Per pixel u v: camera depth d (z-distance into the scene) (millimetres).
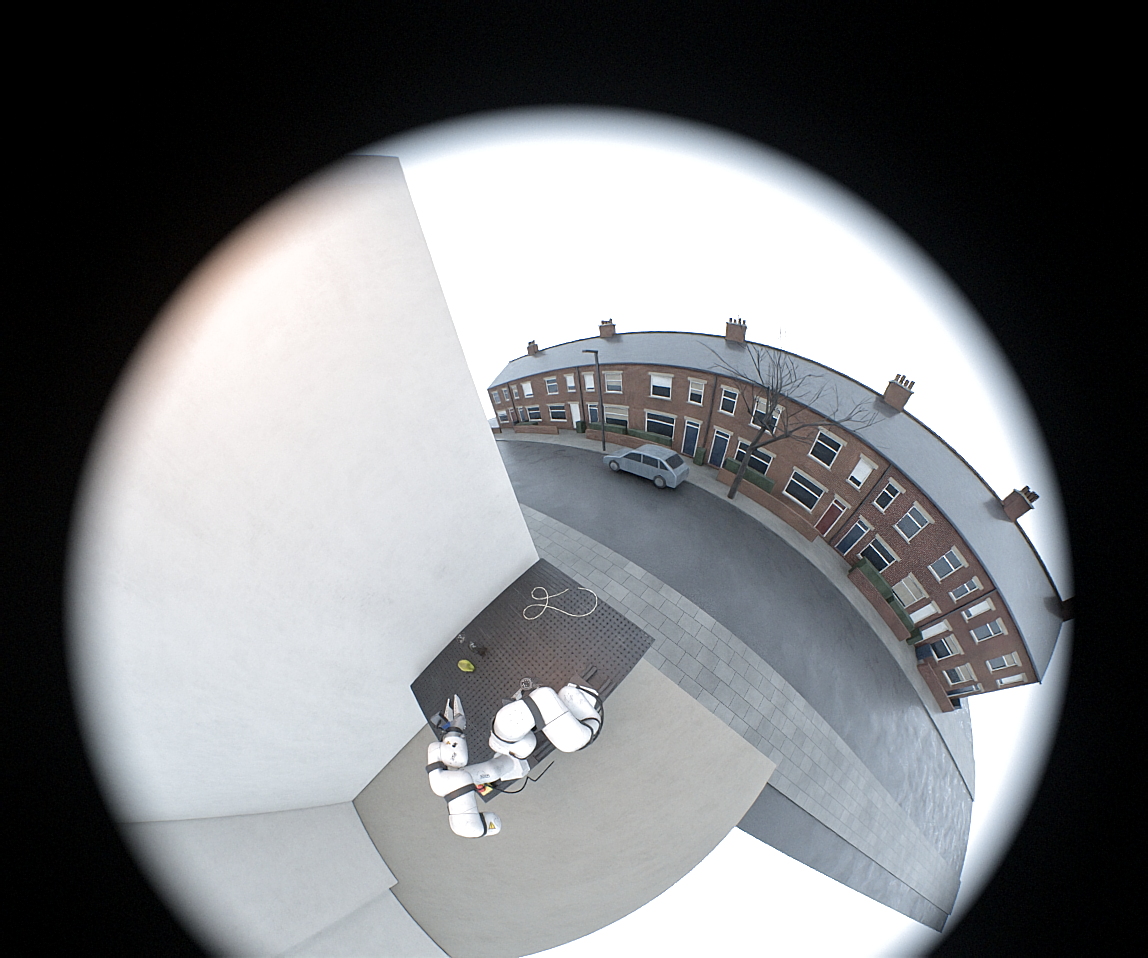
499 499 945
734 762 1019
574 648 1013
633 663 946
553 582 1214
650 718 1375
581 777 1223
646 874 630
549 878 702
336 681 634
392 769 1263
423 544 780
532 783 1229
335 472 306
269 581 227
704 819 823
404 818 962
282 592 290
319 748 550
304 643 428
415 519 681
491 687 967
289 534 254
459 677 1010
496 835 966
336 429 219
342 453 288
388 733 1146
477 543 1017
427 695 974
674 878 540
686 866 590
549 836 960
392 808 1006
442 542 854
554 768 1282
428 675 1034
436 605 1030
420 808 1059
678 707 1372
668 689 1458
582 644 1017
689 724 1286
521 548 1287
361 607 655
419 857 705
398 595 803
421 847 790
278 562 246
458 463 667
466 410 517
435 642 1163
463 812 298
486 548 1083
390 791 1119
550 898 556
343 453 291
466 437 607
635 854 776
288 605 326
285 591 301
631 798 1074
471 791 366
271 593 245
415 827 923
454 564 982
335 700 647
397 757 1341
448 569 969
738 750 1061
